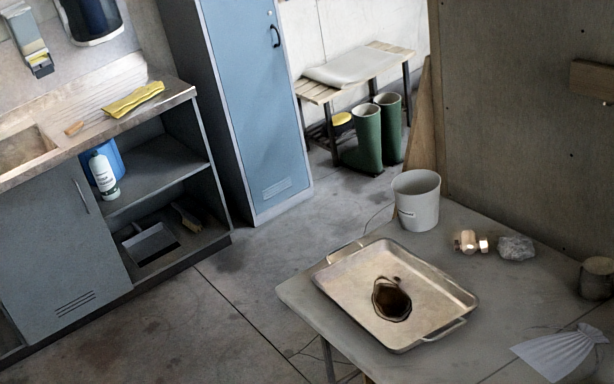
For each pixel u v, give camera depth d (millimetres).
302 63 3620
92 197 2852
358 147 3430
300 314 1810
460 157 1900
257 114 3113
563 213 1658
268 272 3127
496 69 1623
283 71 3064
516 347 1490
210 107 3164
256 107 3093
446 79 1795
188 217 3375
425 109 1894
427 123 1922
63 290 3009
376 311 1702
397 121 3323
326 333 1709
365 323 1682
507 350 1492
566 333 1478
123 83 3088
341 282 1826
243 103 3054
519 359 1465
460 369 1491
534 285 1614
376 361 1581
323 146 3651
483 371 1469
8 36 2925
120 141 3365
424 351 1561
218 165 3469
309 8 3482
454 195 2009
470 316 1600
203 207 3507
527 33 1492
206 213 3466
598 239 1599
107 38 2863
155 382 2794
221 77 2945
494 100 1678
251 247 3318
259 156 3229
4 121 3070
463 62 1709
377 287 1768
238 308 2995
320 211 3375
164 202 3644
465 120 1807
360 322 1637
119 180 3180
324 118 3864
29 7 2804
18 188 2693
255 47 2946
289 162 3323
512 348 1492
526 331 1517
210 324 2969
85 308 3106
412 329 1620
